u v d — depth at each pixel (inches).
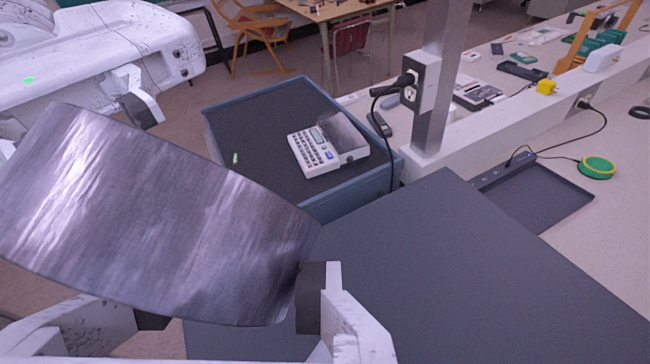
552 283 15.57
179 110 117.63
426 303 15.60
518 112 34.18
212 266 2.84
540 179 32.48
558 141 36.59
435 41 22.44
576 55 46.71
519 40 58.65
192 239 2.75
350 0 99.27
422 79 22.97
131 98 6.37
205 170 2.84
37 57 6.87
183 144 99.62
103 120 2.77
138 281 2.54
